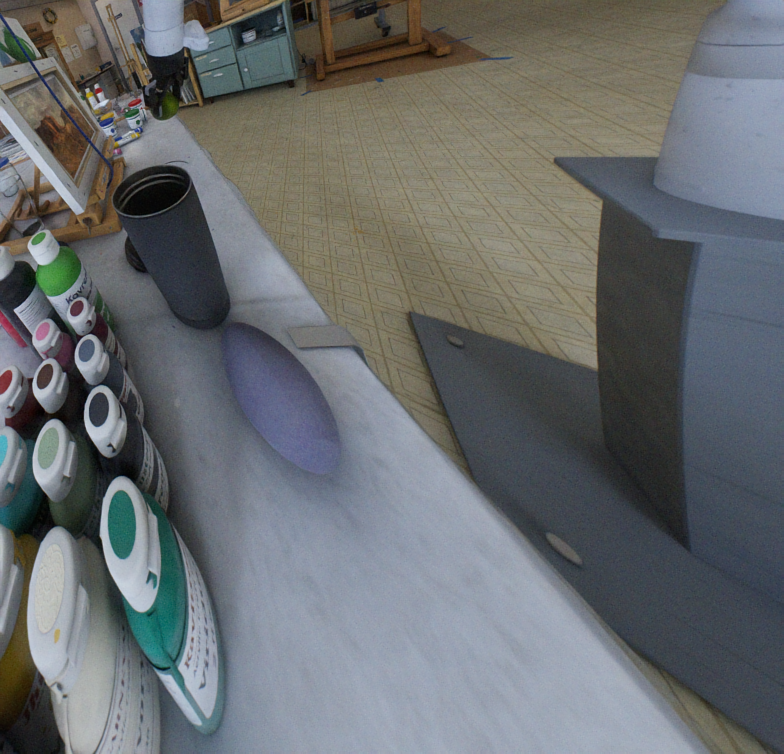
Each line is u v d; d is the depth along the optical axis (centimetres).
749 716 42.2
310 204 113.9
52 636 12.2
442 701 13.7
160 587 13.2
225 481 18.9
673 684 43.9
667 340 36.9
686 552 47.8
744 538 43.4
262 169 146.9
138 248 24.7
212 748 14.5
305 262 93.9
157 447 21.4
